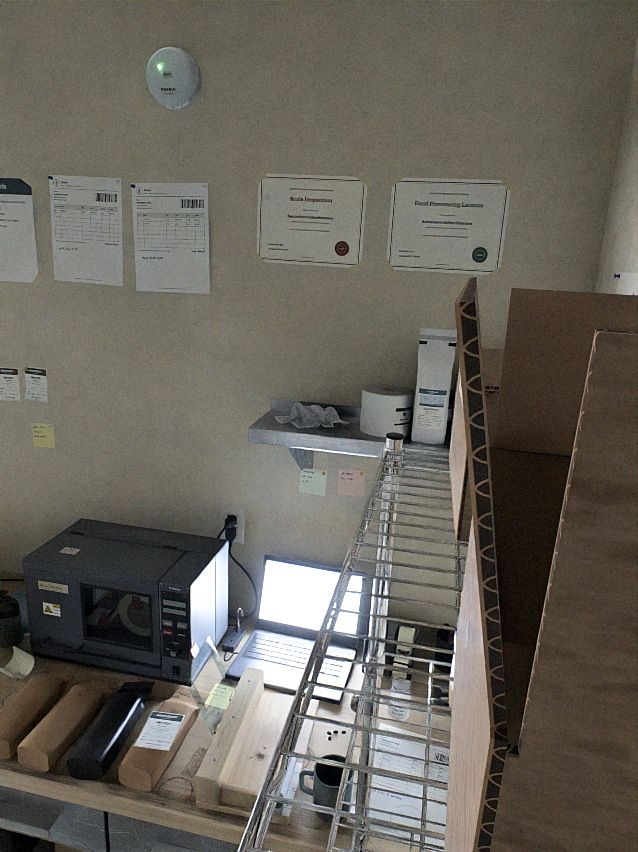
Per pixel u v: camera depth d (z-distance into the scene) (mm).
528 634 399
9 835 1722
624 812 136
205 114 1485
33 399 1804
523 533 382
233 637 1690
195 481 1767
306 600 1709
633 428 110
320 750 1342
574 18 1275
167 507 1811
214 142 1499
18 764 1266
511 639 403
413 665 1625
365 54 1376
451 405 1462
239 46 1428
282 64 1419
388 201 1450
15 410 1833
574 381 362
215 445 1721
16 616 1618
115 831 1237
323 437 1432
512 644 403
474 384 122
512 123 1351
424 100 1376
